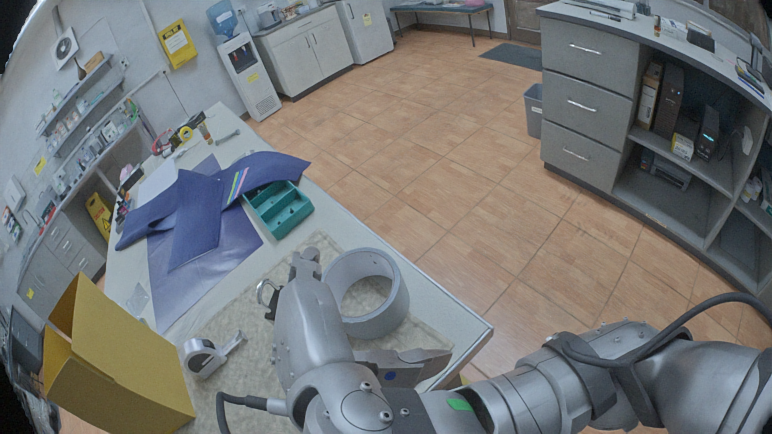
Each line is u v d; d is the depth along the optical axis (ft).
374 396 0.457
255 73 8.655
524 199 4.953
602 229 4.171
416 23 12.868
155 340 1.241
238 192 2.121
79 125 5.597
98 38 4.782
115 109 6.458
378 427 0.392
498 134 6.230
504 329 3.663
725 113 2.688
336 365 0.509
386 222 5.331
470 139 6.310
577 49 3.118
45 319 4.671
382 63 10.491
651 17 2.794
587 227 4.277
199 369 1.198
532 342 3.441
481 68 8.571
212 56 8.240
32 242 4.810
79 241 5.625
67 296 0.816
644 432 2.116
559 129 4.257
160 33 6.133
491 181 5.392
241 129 3.157
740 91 1.406
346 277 1.423
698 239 3.110
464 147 6.177
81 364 0.575
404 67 9.745
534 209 4.769
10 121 2.588
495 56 9.026
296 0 9.057
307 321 0.587
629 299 3.336
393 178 6.032
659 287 3.251
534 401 0.447
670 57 3.162
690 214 3.416
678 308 2.928
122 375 0.788
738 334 2.111
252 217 2.028
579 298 3.614
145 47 6.332
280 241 1.804
